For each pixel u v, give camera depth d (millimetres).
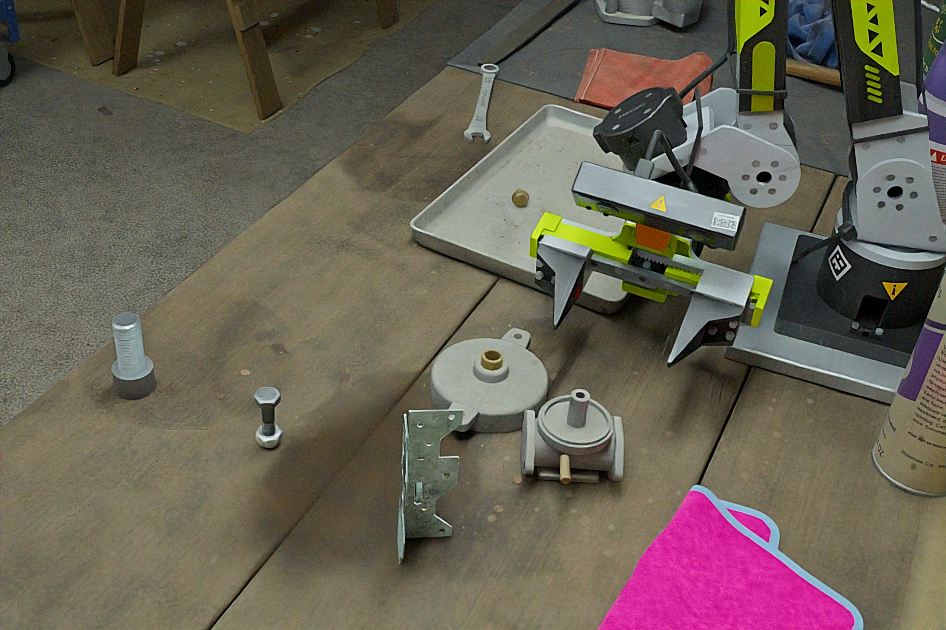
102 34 3226
